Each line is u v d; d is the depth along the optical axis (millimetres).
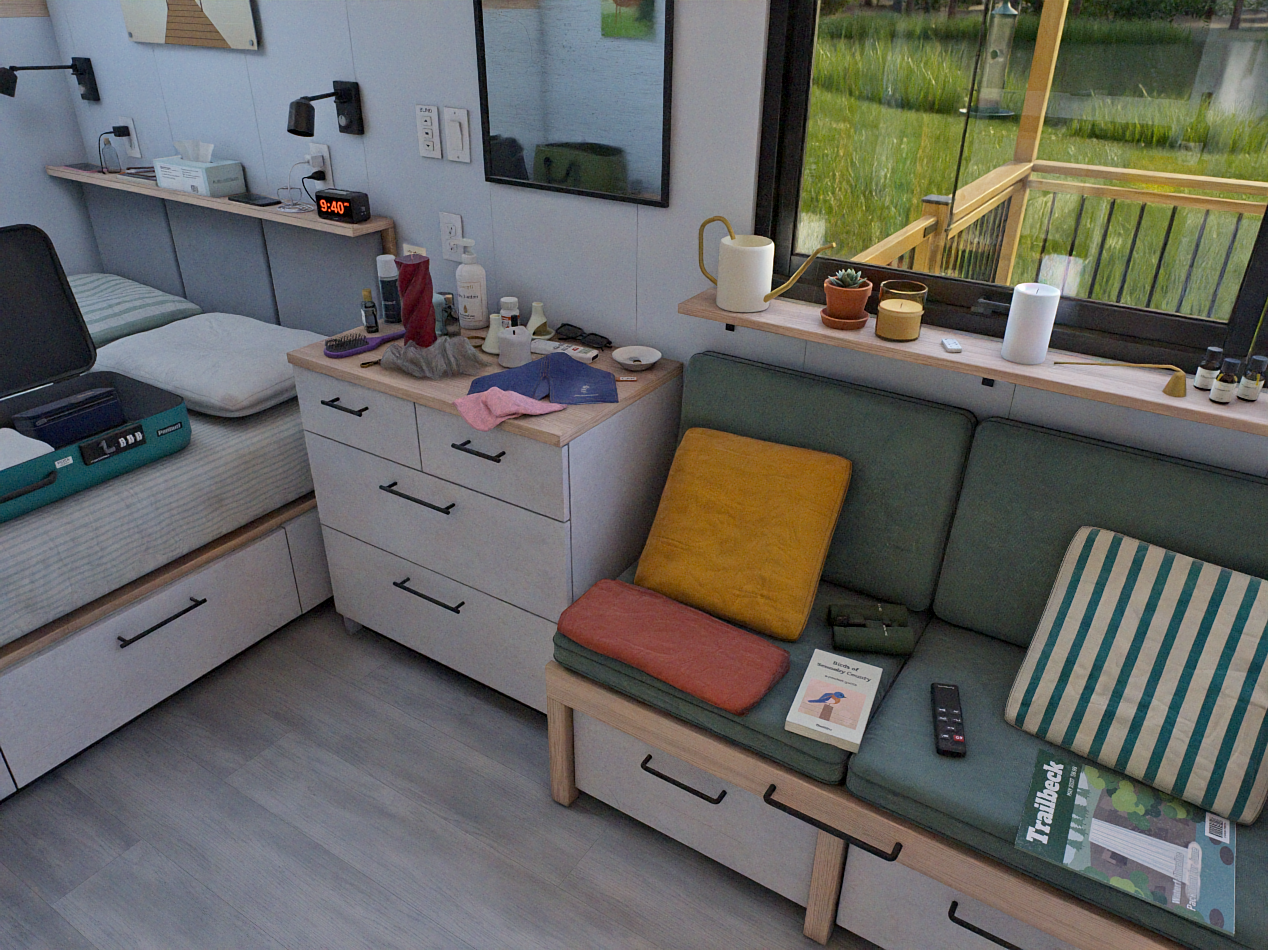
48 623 1869
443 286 2312
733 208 1796
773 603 1680
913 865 1451
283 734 2098
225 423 2206
